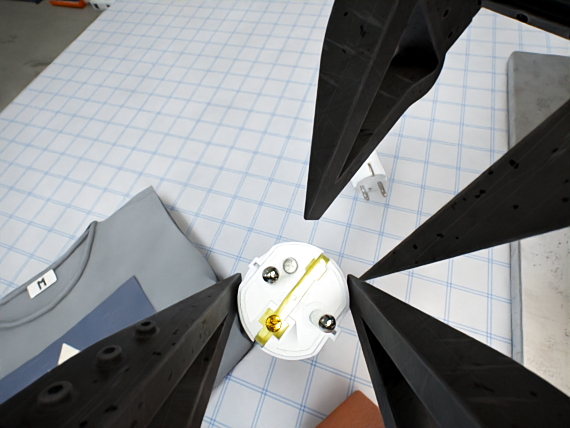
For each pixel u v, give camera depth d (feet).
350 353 0.802
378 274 0.286
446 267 0.883
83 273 0.953
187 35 1.646
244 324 0.331
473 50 1.325
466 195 0.210
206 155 1.204
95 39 1.737
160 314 0.248
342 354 0.803
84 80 1.551
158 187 1.152
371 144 0.341
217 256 0.984
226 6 1.749
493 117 1.132
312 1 1.669
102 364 0.177
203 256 0.904
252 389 0.788
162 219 0.957
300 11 1.634
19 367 0.807
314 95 1.301
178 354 0.207
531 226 0.184
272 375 0.798
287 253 0.360
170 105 1.378
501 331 0.787
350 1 0.243
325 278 0.353
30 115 1.460
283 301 0.341
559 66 1.158
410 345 0.206
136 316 0.825
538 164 0.176
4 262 1.067
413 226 0.957
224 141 1.230
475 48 1.330
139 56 1.600
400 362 0.222
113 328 0.827
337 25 0.257
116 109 1.408
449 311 0.825
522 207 0.186
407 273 0.887
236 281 0.348
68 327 0.860
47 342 0.845
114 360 0.180
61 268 0.983
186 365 0.222
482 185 0.201
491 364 0.183
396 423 0.235
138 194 1.043
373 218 0.986
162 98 1.409
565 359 0.704
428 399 0.183
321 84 0.285
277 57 1.460
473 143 1.085
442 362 0.186
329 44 0.267
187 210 1.086
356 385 0.766
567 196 0.169
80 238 1.005
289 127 1.226
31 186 1.231
